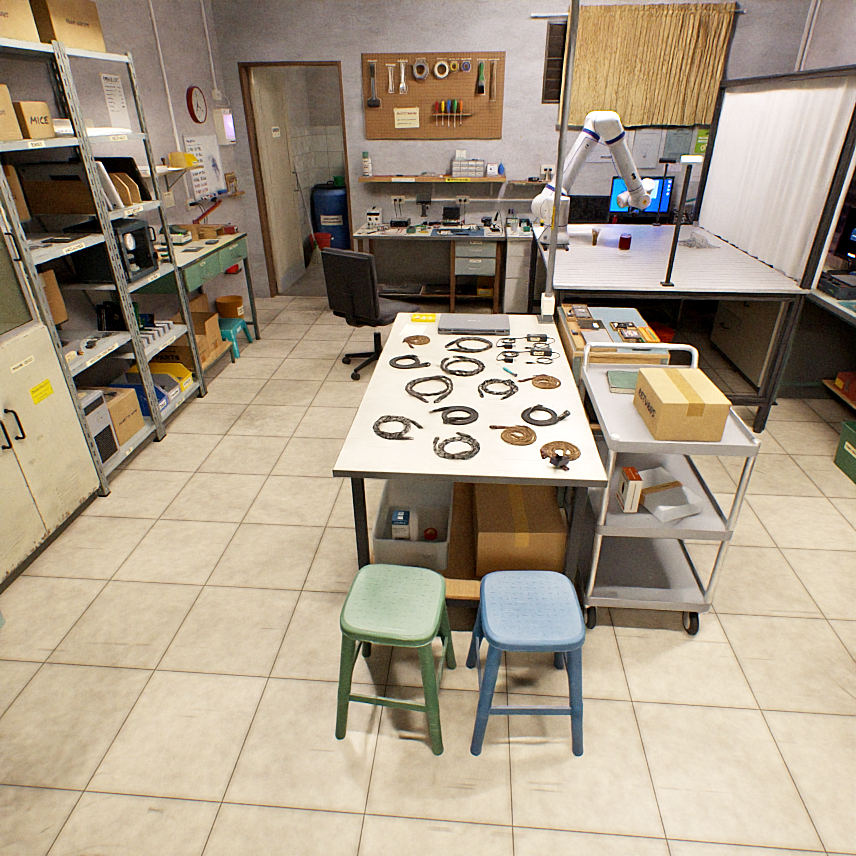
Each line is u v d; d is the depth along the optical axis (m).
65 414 2.537
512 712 1.641
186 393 3.620
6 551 2.235
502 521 2.004
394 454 1.765
